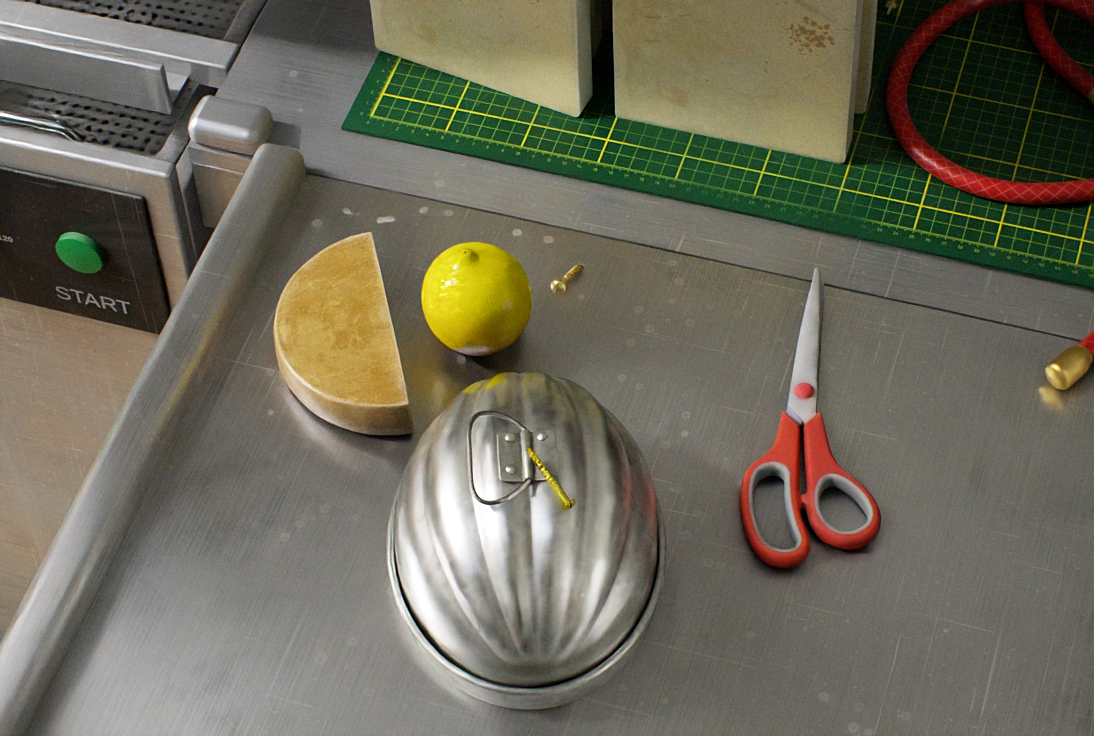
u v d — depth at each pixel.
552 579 1.295
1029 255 1.520
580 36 1.554
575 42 1.553
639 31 1.539
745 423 1.454
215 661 1.369
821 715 1.333
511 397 1.354
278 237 1.557
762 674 1.350
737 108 1.563
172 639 1.378
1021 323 1.492
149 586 1.401
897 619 1.368
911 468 1.430
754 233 1.543
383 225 1.559
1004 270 1.517
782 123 1.560
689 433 1.451
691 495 1.425
